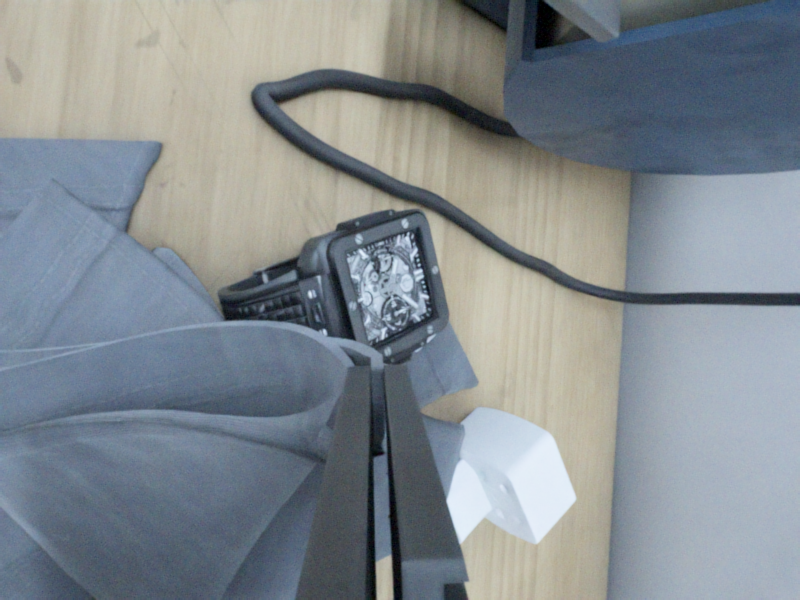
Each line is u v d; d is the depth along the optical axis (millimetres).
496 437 257
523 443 250
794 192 334
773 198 342
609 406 387
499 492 252
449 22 281
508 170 313
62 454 127
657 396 381
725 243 359
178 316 168
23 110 165
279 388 153
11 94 163
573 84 194
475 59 294
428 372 266
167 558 147
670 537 365
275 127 214
